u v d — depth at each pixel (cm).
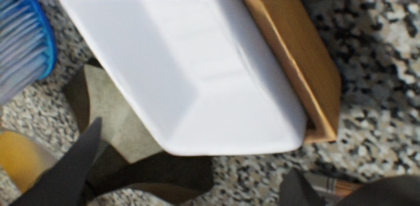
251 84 26.6
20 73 38.0
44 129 48.4
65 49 38.5
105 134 35.9
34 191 14.0
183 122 29.0
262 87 22.2
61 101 43.4
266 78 22.2
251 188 36.1
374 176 29.1
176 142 28.8
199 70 27.7
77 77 37.6
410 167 27.3
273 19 21.9
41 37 37.9
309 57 23.6
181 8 26.1
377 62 24.6
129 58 27.5
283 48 22.2
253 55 21.8
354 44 24.8
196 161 35.7
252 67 21.9
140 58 27.7
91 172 35.4
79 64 38.6
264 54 22.4
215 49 26.6
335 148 29.5
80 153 16.0
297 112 23.3
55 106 44.5
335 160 30.1
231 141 26.0
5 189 65.2
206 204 40.6
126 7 27.0
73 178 15.0
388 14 22.8
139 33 27.5
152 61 28.0
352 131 28.1
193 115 28.8
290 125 22.9
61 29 37.2
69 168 15.3
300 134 23.2
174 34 27.1
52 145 49.4
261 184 35.2
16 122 51.0
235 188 37.2
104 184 35.7
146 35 27.6
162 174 36.9
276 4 22.5
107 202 50.2
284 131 23.2
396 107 25.5
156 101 28.4
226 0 21.2
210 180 37.4
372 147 27.9
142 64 27.8
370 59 24.8
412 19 22.3
